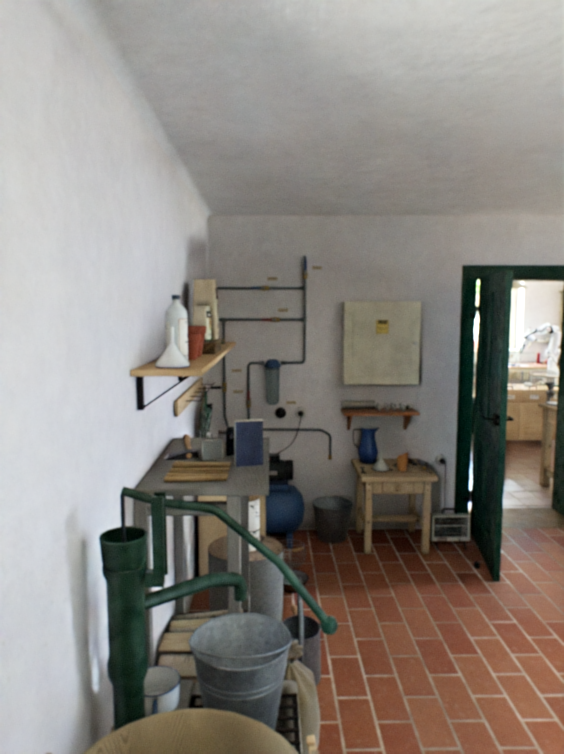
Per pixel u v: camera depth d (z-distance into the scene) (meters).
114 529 1.479
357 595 3.396
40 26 1.176
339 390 4.315
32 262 1.133
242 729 1.281
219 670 1.573
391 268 4.219
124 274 1.846
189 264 3.328
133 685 1.441
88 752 1.187
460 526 4.130
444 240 4.202
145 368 1.947
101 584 1.586
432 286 4.238
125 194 1.862
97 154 1.561
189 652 2.297
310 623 2.704
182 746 1.302
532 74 1.716
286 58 1.605
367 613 3.193
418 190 3.343
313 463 4.376
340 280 4.224
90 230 1.498
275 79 1.750
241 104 1.959
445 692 2.528
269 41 1.505
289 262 4.204
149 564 1.981
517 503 5.027
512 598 3.357
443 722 2.343
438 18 1.388
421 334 4.277
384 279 4.228
